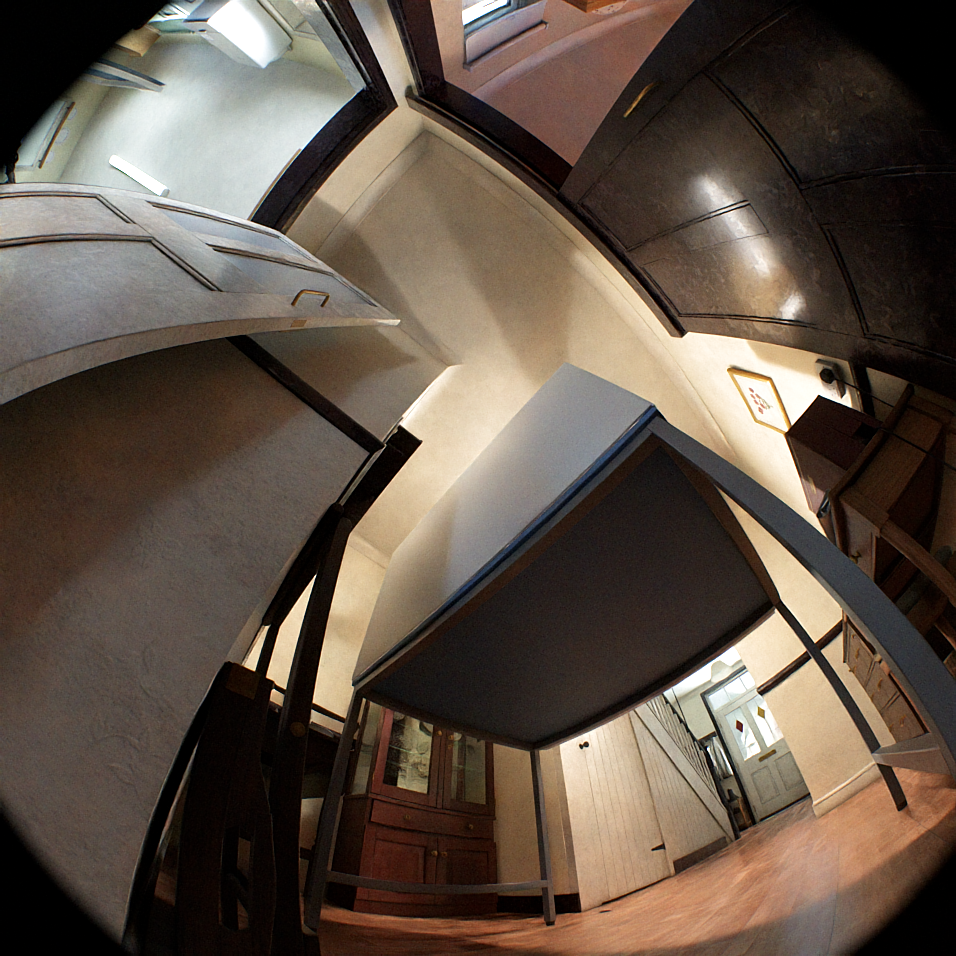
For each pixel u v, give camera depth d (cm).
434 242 176.2
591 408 83.4
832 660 119.0
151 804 8.7
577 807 123.4
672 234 86.4
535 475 86.9
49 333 11.0
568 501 69.2
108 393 25.1
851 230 28.2
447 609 83.8
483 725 119.2
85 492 18.2
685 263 97.0
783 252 51.7
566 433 86.9
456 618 80.8
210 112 87.8
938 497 40.1
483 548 85.4
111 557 18.3
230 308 41.3
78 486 17.6
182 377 38.5
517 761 164.7
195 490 31.1
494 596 81.7
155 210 39.1
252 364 56.1
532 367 217.6
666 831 137.9
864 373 56.7
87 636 12.7
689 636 95.3
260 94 92.8
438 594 90.5
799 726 112.3
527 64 103.5
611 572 79.2
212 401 41.6
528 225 171.8
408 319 199.3
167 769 11.9
